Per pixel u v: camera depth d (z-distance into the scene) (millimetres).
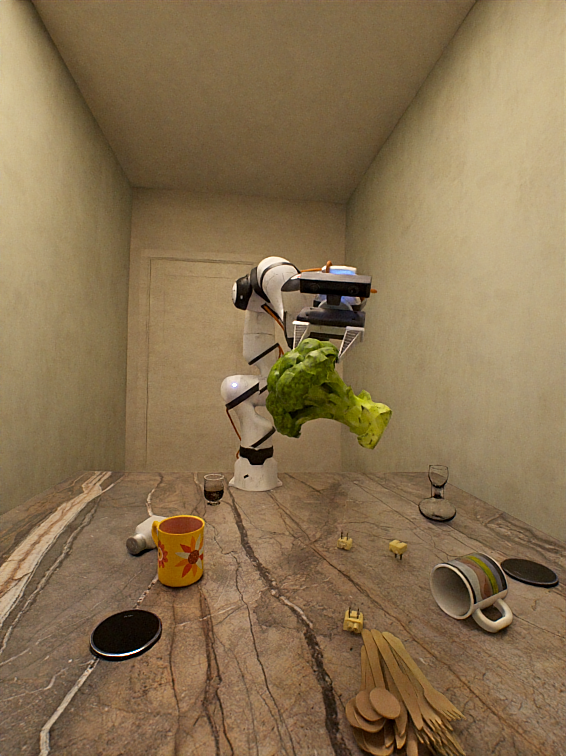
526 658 464
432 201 1612
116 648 464
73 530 835
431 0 1292
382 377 2147
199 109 1918
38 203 1461
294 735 360
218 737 355
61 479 1733
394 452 1958
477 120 1294
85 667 438
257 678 433
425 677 413
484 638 505
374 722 353
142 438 2768
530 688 415
